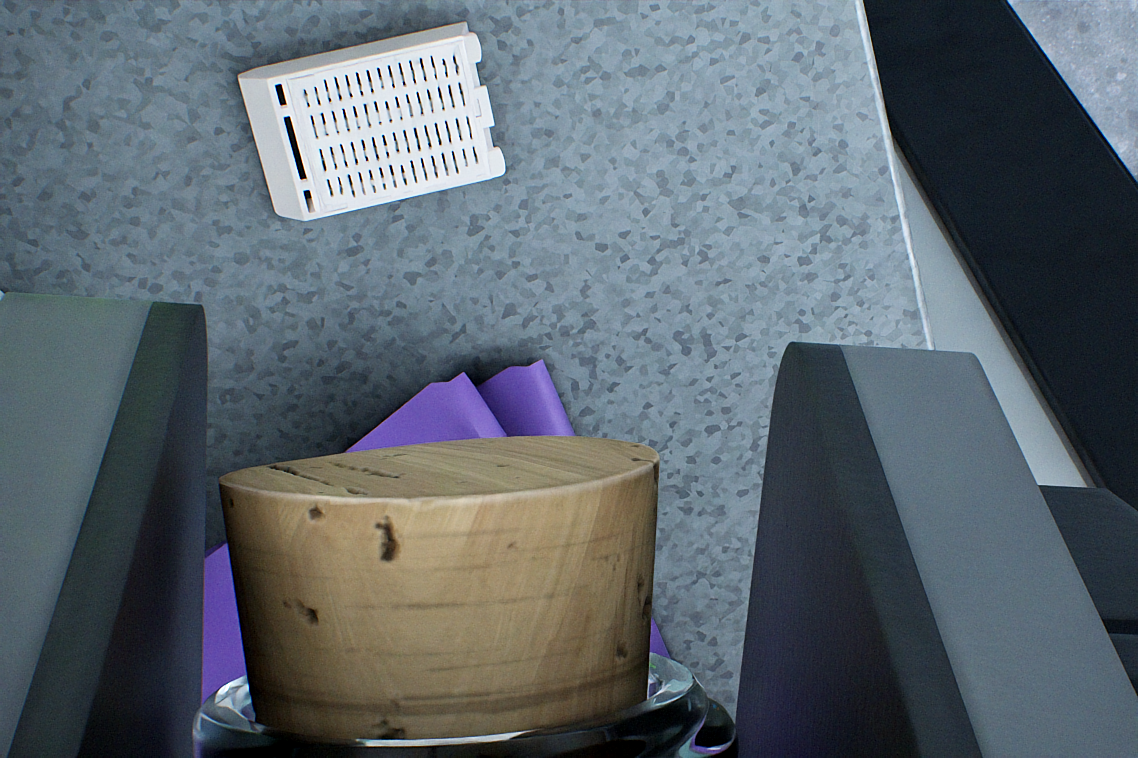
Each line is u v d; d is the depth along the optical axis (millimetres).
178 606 88
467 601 82
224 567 482
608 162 468
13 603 69
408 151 458
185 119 445
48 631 68
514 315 482
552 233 474
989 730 68
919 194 885
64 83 436
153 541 78
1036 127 881
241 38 438
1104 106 1577
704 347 496
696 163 472
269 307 470
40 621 68
